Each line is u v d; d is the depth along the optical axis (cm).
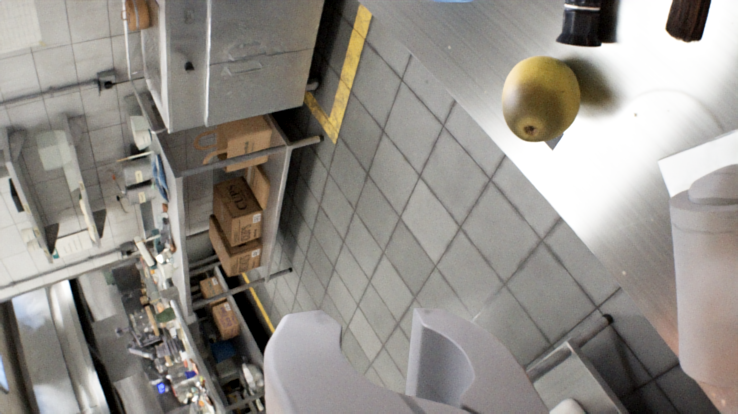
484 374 14.2
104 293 809.7
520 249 180.7
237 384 770.9
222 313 509.3
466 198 197.9
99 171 290.9
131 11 194.3
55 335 684.0
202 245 544.1
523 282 184.0
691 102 34.4
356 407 12.5
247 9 197.7
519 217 176.8
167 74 202.3
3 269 299.4
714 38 31.4
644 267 42.0
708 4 18.2
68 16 208.0
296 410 12.2
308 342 16.0
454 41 54.0
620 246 43.7
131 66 250.0
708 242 23.0
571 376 143.2
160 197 292.0
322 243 326.2
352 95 245.6
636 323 145.5
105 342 757.8
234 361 604.9
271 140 286.0
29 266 312.8
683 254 24.9
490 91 51.9
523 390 13.4
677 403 138.1
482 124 54.3
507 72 49.2
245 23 202.6
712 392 38.5
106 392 695.6
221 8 190.3
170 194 257.5
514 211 178.0
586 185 45.2
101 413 606.0
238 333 520.4
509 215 180.7
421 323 18.5
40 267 320.1
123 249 351.7
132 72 241.9
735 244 22.0
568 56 42.7
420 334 18.6
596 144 43.0
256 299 506.2
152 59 216.3
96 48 229.6
